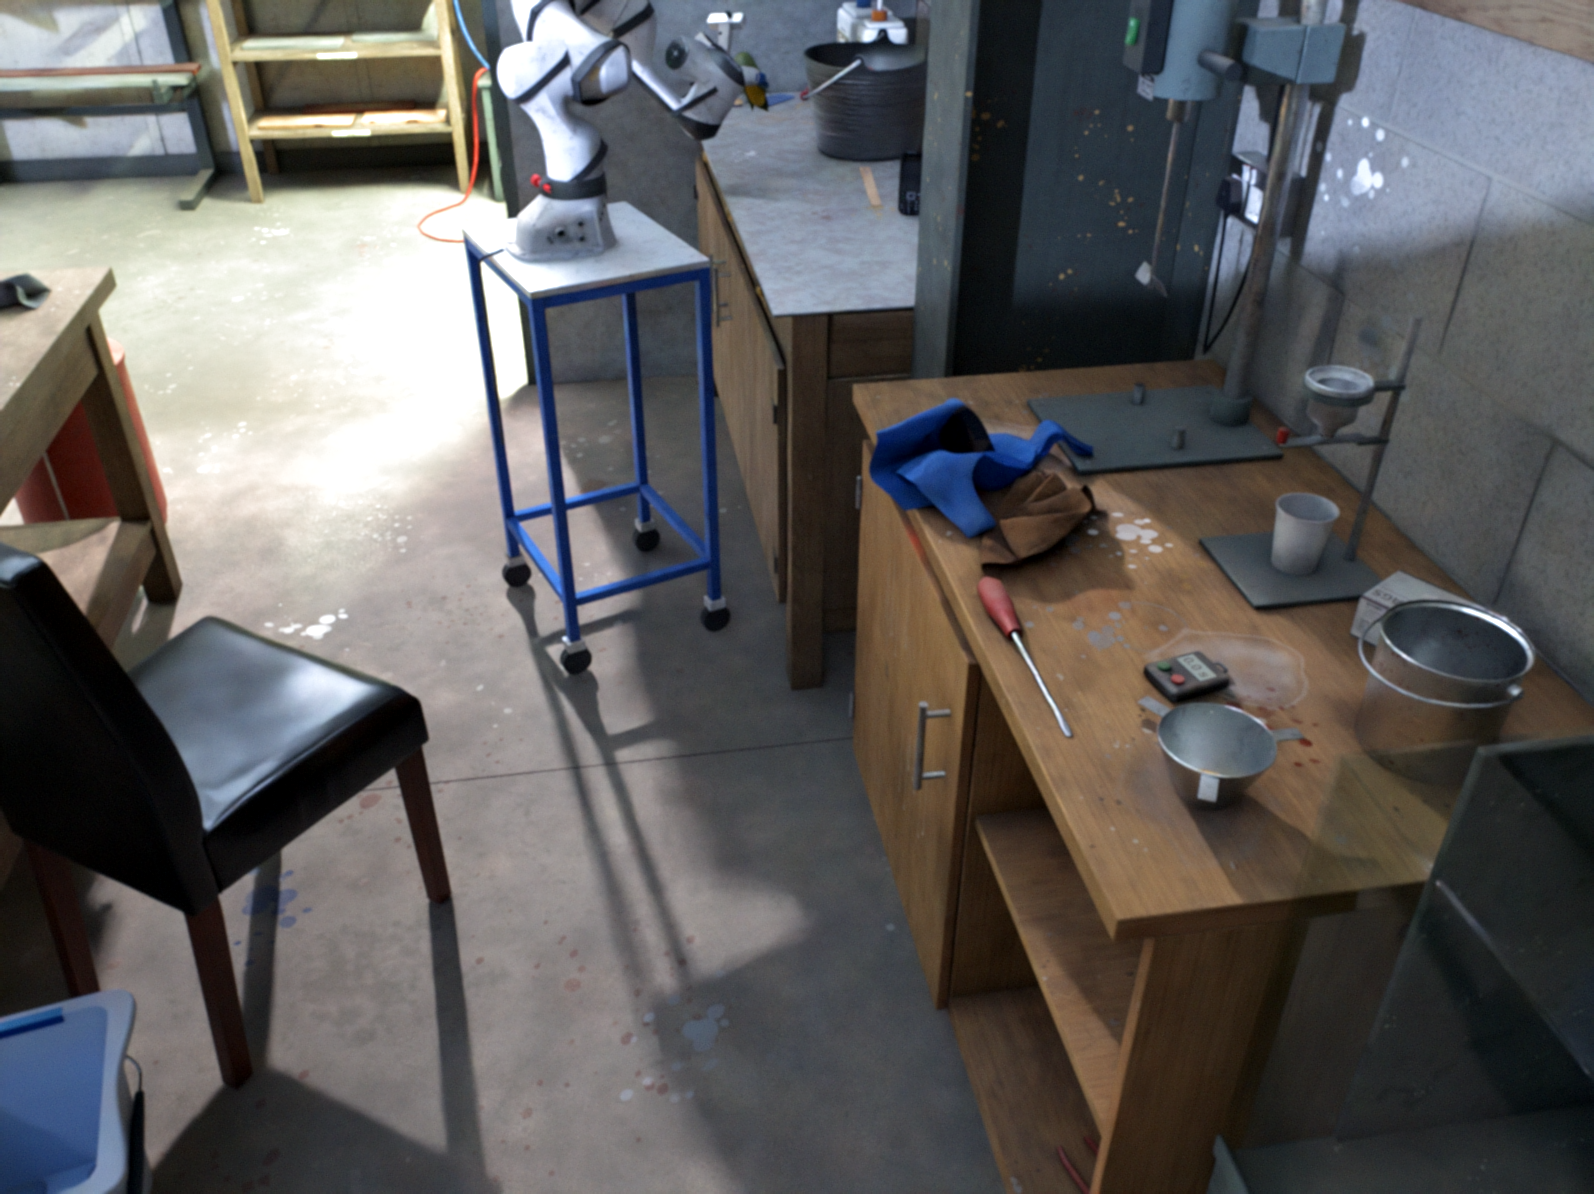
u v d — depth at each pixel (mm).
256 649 2198
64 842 1936
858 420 2564
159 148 6152
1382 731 1322
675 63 2872
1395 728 1306
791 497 2634
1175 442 1898
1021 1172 1766
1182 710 1316
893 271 2554
